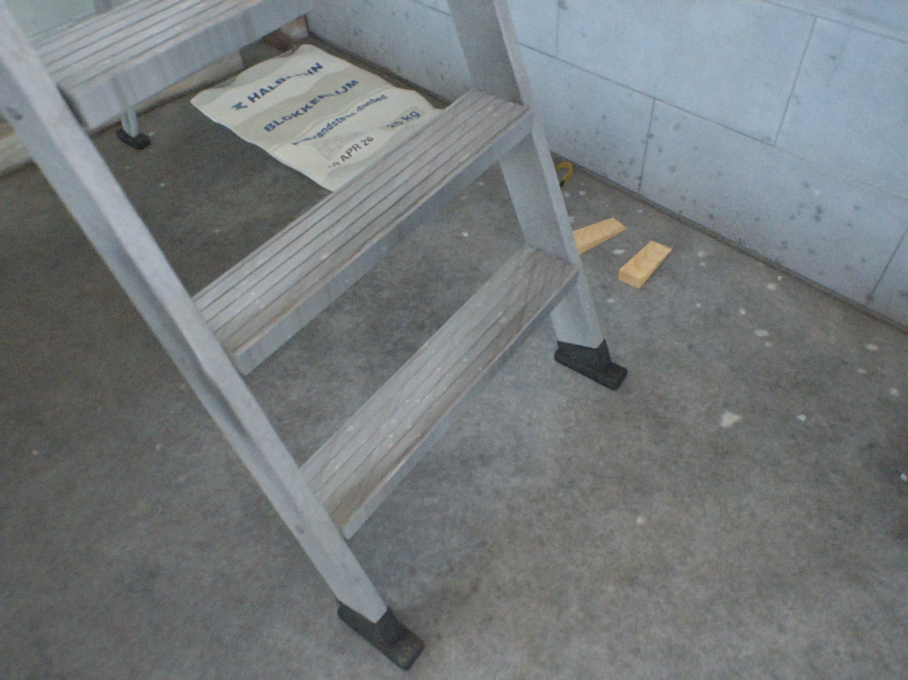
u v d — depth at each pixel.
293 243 0.675
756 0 0.985
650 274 1.217
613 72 1.233
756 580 0.858
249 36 0.551
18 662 0.842
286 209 1.398
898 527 0.892
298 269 0.650
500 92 0.827
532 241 0.961
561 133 1.409
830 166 1.041
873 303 1.112
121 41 0.509
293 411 1.066
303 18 1.849
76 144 0.480
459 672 0.807
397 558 0.902
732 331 1.123
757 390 1.044
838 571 0.859
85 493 0.992
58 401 1.105
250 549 0.921
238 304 0.623
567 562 0.886
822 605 0.834
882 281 1.080
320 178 1.436
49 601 0.890
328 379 1.104
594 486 0.954
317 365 1.124
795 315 1.138
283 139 1.545
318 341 1.159
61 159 0.483
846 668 0.787
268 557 0.913
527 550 0.899
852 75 0.948
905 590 0.840
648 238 1.281
